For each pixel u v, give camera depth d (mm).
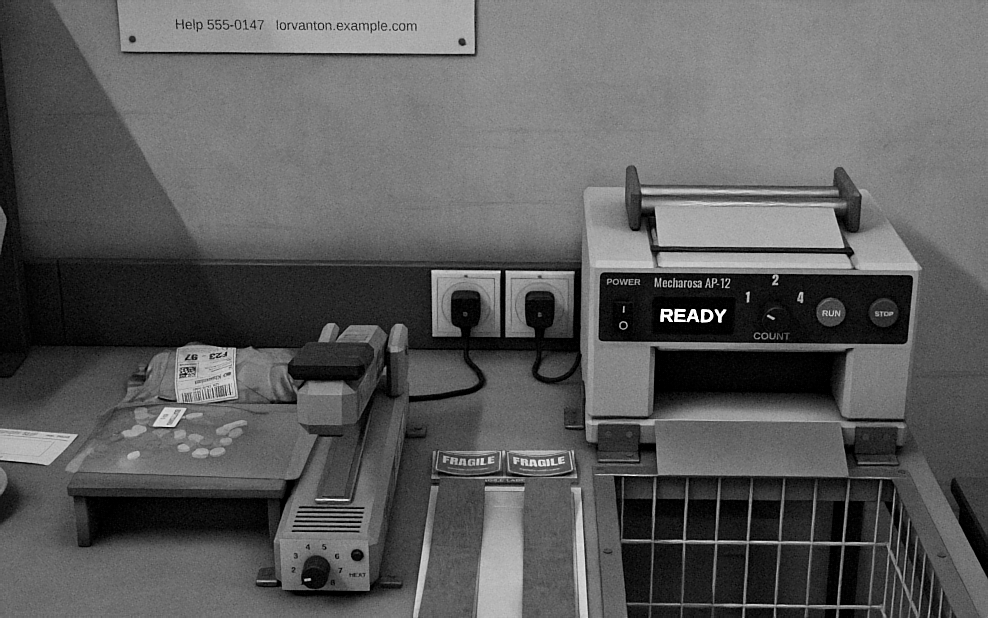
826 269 1638
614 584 1448
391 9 1881
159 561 1490
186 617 1398
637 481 1667
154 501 1604
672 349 1672
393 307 1971
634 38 1892
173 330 1987
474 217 1970
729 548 2118
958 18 1877
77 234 1987
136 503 1599
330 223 1976
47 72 1918
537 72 1908
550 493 1589
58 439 1735
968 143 1928
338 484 1493
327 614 1403
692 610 2151
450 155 1944
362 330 1694
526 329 1968
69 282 1968
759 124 1924
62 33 1902
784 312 1631
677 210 1739
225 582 1454
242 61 1909
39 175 1962
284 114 1930
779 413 1718
